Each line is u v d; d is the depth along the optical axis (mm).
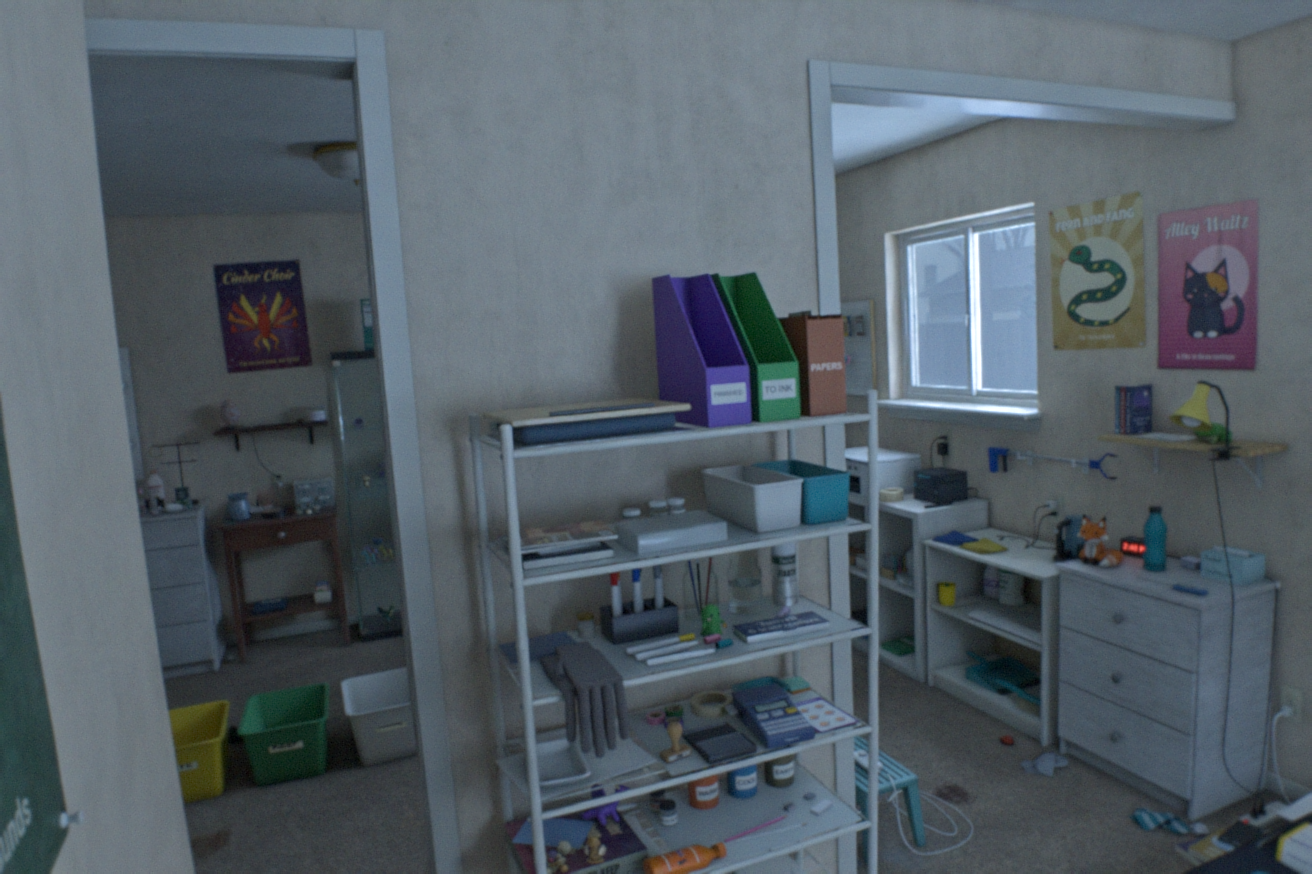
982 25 2213
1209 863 2111
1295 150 2446
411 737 3335
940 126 3637
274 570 4869
